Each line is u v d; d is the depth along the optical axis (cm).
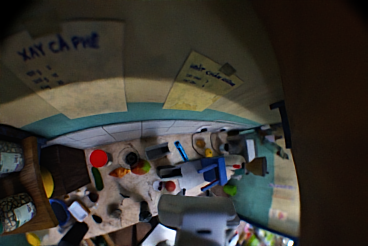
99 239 60.5
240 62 10.9
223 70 13.1
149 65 9.7
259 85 17.8
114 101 14.5
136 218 47.3
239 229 311.8
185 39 6.6
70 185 18.0
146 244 51.8
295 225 93.9
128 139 45.2
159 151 58.8
